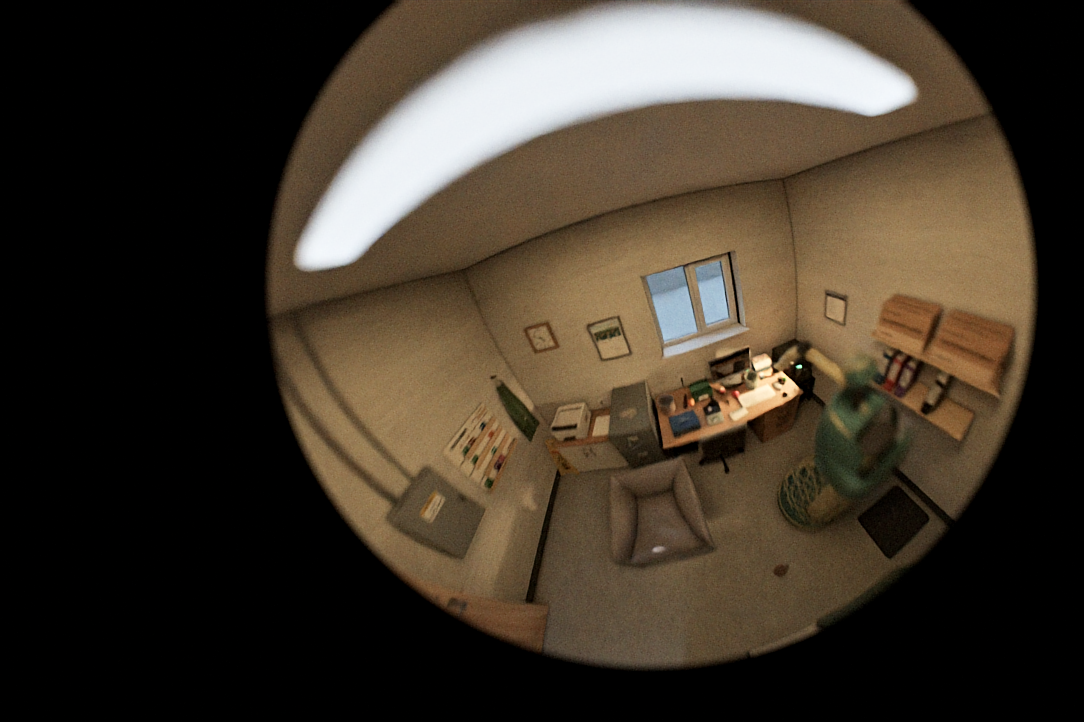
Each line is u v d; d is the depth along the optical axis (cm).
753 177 143.5
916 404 55.7
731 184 160.5
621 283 174.6
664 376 204.5
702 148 69.6
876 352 103.2
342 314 40.9
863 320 114.8
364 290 55.1
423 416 73.0
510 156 38.2
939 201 43.1
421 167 19.4
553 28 11.2
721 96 35.7
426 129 14.0
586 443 161.3
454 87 12.7
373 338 57.2
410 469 47.5
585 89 21.6
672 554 70.6
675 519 92.7
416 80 9.2
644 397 176.8
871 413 50.4
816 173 123.2
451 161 23.0
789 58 17.3
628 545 73.2
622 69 19.3
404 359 74.8
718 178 129.0
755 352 211.1
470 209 54.3
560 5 9.0
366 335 53.1
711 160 86.7
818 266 156.4
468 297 153.3
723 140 63.9
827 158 98.1
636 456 149.9
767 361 194.3
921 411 50.1
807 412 176.1
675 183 120.2
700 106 39.7
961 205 32.5
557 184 68.2
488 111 17.8
